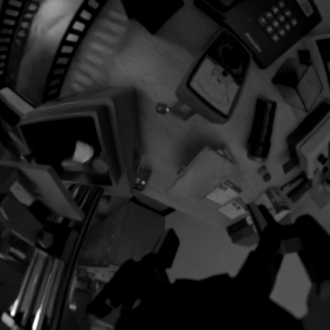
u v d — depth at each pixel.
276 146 0.301
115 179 0.170
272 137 0.286
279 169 0.351
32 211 0.085
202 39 0.180
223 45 0.150
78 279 2.216
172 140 0.306
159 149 0.321
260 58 0.169
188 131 0.291
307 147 0.209
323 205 0.356
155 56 0.203
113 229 1.324
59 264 0.097
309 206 0.486
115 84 0.234
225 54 0.152
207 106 0.159
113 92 0.165
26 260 5.348
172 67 0.215
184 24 0.166
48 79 0.166
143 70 0.219
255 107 0.247
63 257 0.097
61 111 0.128
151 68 0.217
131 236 1.202
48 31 0.144
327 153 0.183
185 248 1.125
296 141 0.244
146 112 0.268
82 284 2.419
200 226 1.164
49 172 0.073
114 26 0.166
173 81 0.230
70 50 0.181
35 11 0.100
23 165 0.074
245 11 0.114
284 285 0.324
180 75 0.223
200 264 0.891
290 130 0.268
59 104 0.134
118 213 1.488
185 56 0.201
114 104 0.138
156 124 0.284
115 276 0.072
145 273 0.063
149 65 0.213
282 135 0.280
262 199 0.417
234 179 0.377
